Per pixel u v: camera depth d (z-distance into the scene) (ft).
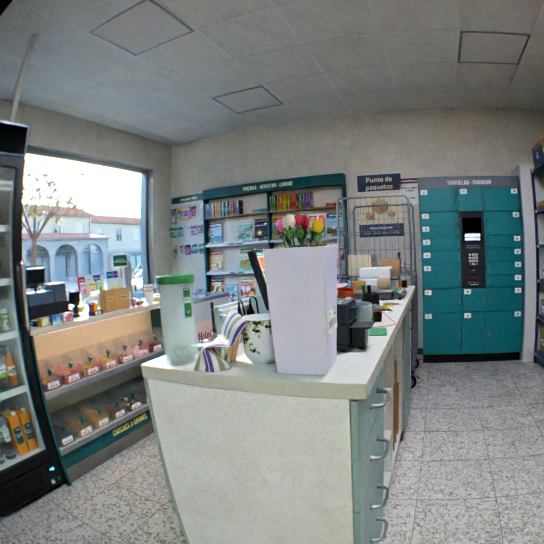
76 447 5.425
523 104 12.284
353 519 2.944
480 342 12.596
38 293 5.608
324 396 2.879
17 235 4.539
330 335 3.167
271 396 2.987
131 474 5.933
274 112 13.703
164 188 16.078
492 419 8.146
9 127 4.030
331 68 10.183
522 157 12.902
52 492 4.603
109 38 6.372
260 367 3.294
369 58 9.563
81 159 11.284
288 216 3.061
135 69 8.356
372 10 7.025
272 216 15.285
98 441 6.148
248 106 12.733
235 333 3.240
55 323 5.406
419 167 13.903
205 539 3.375
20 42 4.832
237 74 10.016
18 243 4.570
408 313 8.326
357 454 2.862
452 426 8.090
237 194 15.190
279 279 3.016
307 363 3.054
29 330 4.798
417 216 14.078
